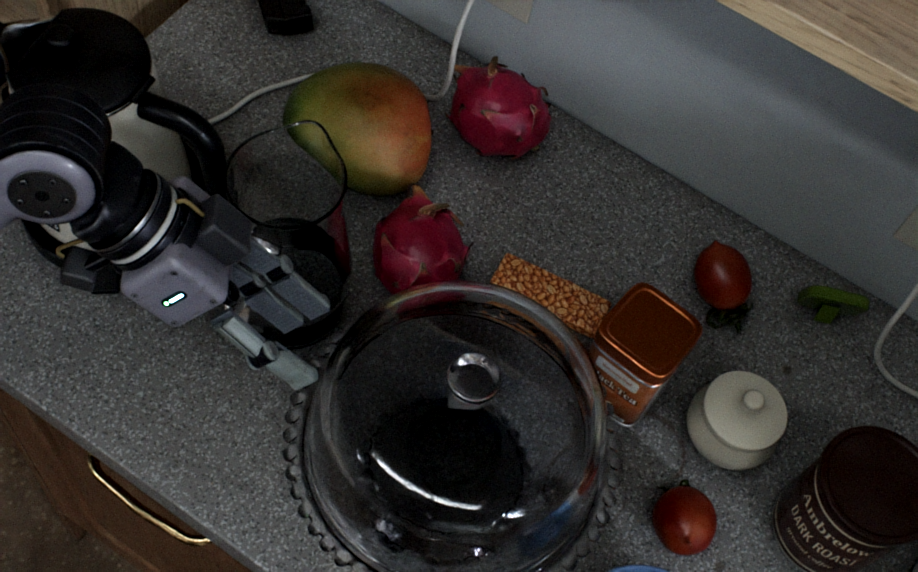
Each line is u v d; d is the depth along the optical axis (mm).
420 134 1110
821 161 1104
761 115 1105
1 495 1892
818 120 1068
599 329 1000
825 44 709
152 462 1012
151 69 963
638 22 1110
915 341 1170
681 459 1074
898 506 941
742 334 1150
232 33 1264
